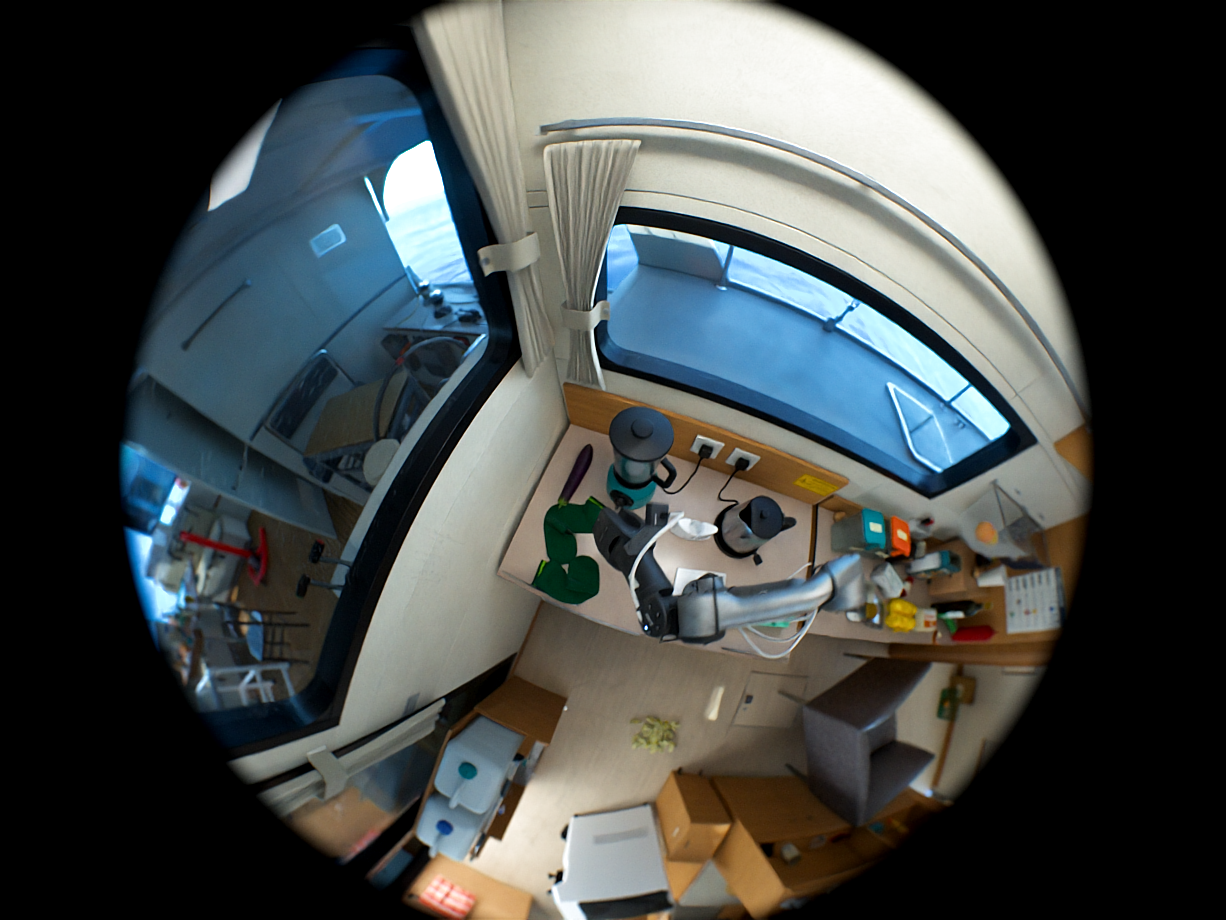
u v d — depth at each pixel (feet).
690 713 3.527
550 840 1.861
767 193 0.664
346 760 0.433
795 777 2.212
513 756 1.838
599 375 2.046
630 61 0.299
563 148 0.672
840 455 1.816
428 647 1.428
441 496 1.385
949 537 1.712
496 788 1.362
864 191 0.422
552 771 2.877
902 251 0.509
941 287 0.481
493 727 2.207
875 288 0.734
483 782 1.353
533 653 4.181
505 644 3.178
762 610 0.847
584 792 2.629
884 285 0.691
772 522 1.898
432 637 1.474
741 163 0.593
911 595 1.824
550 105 0.517
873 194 0.407
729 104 0.379
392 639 1.060
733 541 2.157
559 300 1.679
